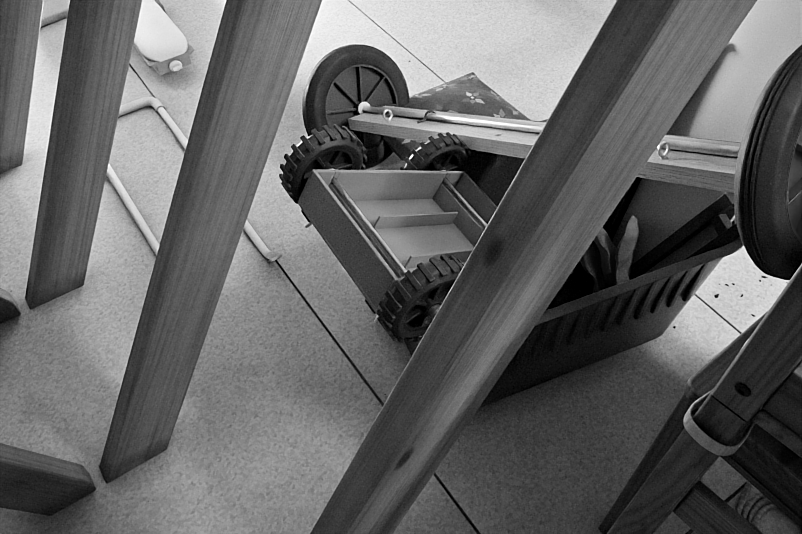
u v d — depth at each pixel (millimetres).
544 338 1003
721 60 1013
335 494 645
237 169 812
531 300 530
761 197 656
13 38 1341
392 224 991
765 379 518
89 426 1140
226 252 893
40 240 1201
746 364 524
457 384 555
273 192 1465
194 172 781
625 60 399
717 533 654
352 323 1261
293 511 1052
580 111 423
